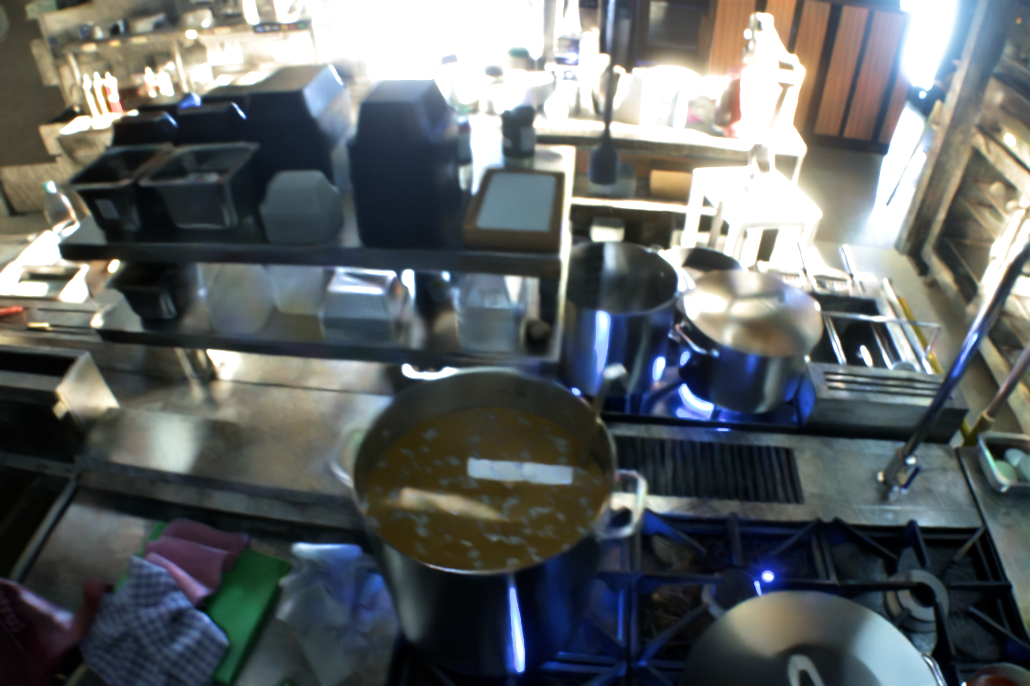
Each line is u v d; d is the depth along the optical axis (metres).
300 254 1.016
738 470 1.349
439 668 1.076
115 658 1.024
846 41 4.233
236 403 1.504
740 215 2.321
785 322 1.337
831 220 3.954
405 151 0.882
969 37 2.762
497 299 1.067
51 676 0.968
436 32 2.729
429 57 3.097
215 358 1.626
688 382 1.452
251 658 1.050
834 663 0.725
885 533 1.233
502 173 1.114
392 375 1.574
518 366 1.131
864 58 4.295
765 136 2.292
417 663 1.075
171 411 1.484
